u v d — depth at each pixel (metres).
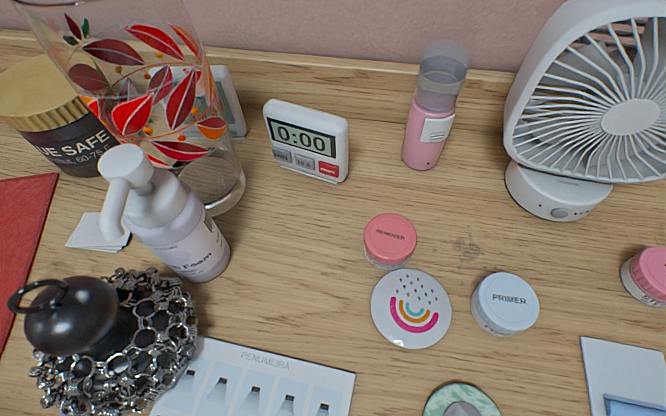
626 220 0.289
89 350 0.193
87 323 0.166
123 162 0.171
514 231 0.284
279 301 0.254
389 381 0.226
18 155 0.333
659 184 0.309
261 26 0.303
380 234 0.258
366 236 0.257
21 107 0.256
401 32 0.288
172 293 0.226
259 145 0.337
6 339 0.240
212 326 0.245
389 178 0.314
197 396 0.218
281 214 0.295
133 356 0.205
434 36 0.287
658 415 0.207
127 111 0.185
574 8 0.189
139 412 0.203
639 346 0.236
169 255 0.217
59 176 0.318
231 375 0.224
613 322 0.245
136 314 0.214
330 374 0.224
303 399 0.217
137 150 0.175
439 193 0.305
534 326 0.244
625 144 0.228
